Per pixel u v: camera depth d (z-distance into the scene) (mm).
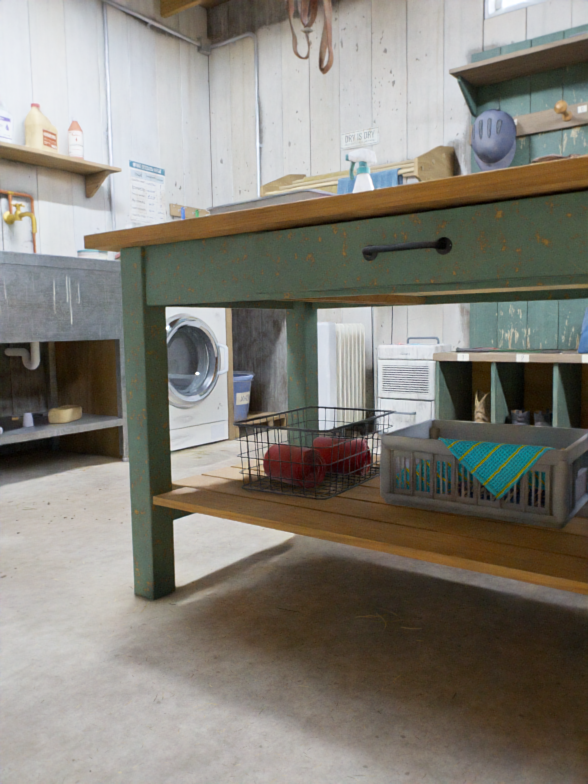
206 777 879
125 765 907
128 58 3670
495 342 3215
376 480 1545
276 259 1163
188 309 3234
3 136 2958
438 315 3397
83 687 1107
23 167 3191
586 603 1403
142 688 1101
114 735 974
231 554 1748
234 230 1198
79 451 3282
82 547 1827
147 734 975
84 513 2168
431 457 1276
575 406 2923
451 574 1580
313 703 1048
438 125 3311
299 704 1046
